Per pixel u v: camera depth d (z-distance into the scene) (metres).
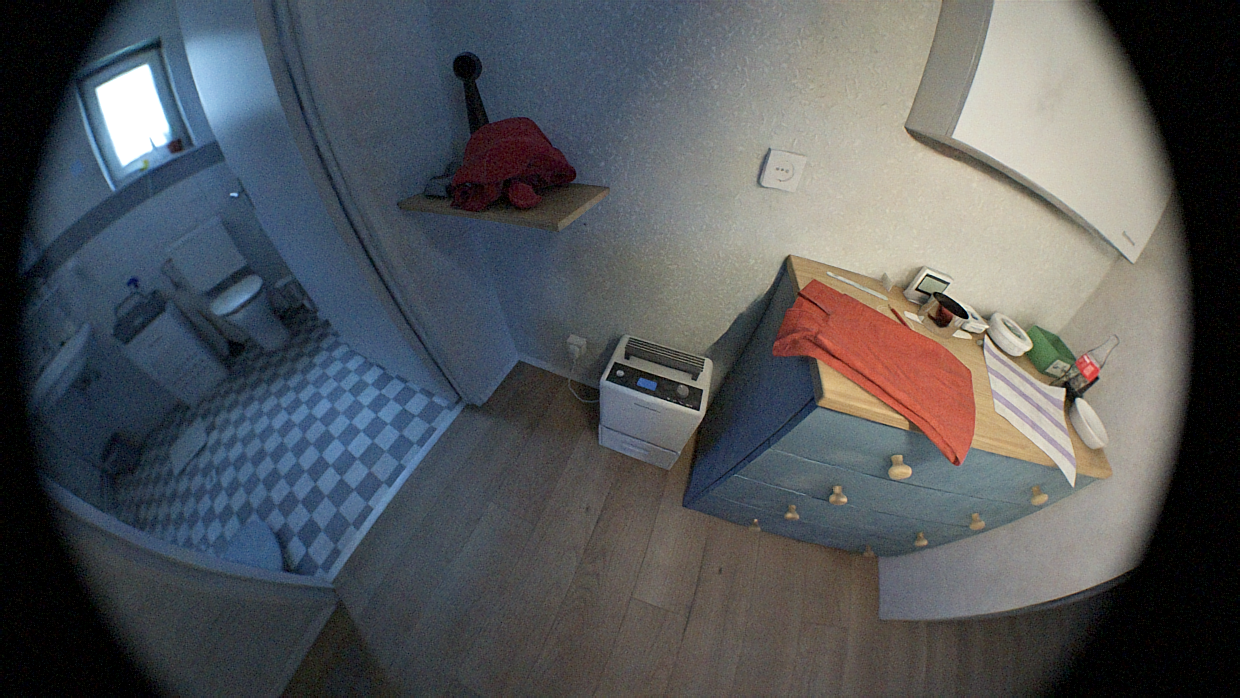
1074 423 0.172
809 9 0.269
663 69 0.418
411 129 0.553
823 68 0.319
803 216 0.492
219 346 1.200
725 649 0.548
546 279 0.911
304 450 0.916
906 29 0.218
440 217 0.729
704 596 0.669
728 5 0.311
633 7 0.359
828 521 0.528
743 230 0.564
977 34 0.124
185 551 0.217
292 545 0.633
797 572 0.688
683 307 0.770
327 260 0.699
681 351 0.802
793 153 0.415
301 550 0.631
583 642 0.580
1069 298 0.250
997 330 0.331
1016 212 0.267
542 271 0.893
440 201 0.556
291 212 0.599
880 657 0.421
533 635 0.587
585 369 1.196
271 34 0.247
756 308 0.677
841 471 0.376
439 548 0.744
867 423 0.289
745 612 0.621
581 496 0.910
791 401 0.380
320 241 0.635
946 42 0.179
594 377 1.212
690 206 0.577
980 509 0.294
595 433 1.094
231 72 0.298
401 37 0.423
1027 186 0.225
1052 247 0.243
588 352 1.100
